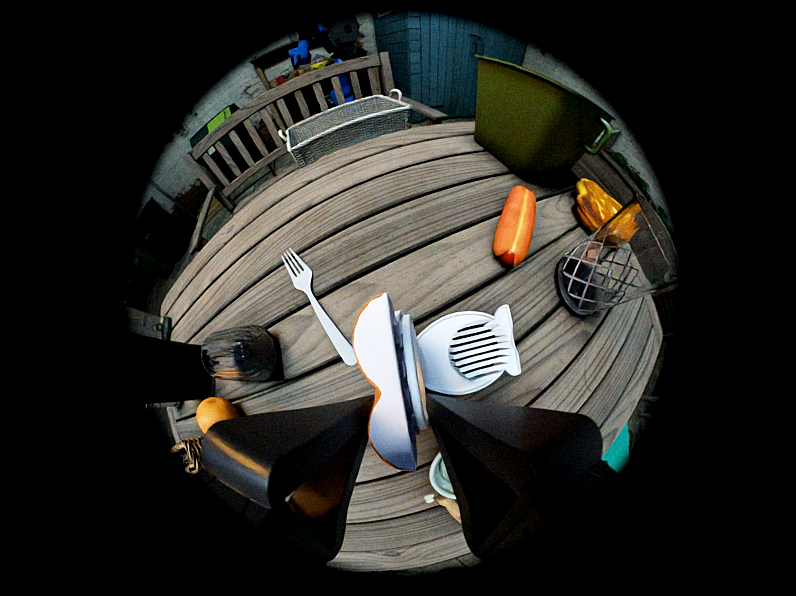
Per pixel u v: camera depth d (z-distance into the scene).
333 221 0.233
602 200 0.176
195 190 1.159
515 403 0.153
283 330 0.192
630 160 0.521
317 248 0.221
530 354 0.168
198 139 0.553
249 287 0.219
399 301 0.195
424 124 1.535
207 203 0.483
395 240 0.217
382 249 0.214
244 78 0.521
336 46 0.446
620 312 0.163
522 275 0.194
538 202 0.228
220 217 1.391
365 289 0.200
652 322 0.143
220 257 0.242
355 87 0.531
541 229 0.213
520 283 0.192
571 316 0.174
